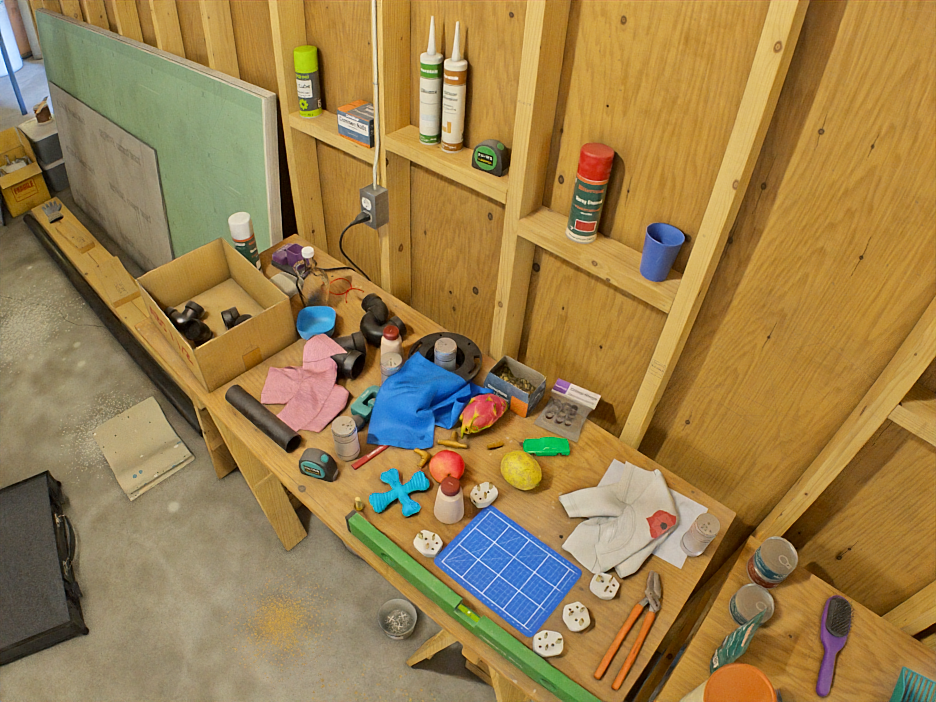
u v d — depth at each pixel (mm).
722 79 879
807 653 999
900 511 1035
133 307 2557
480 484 1208
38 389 2264
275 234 1848
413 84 1345
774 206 934
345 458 1246
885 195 792
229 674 1549
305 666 1592
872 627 1028
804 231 919
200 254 1549
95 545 1796
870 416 904
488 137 1286
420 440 1305
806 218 905
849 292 913
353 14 1342
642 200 1113
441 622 1014
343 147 1507
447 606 1001
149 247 2648
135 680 1495
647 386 1240
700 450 1350
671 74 934
